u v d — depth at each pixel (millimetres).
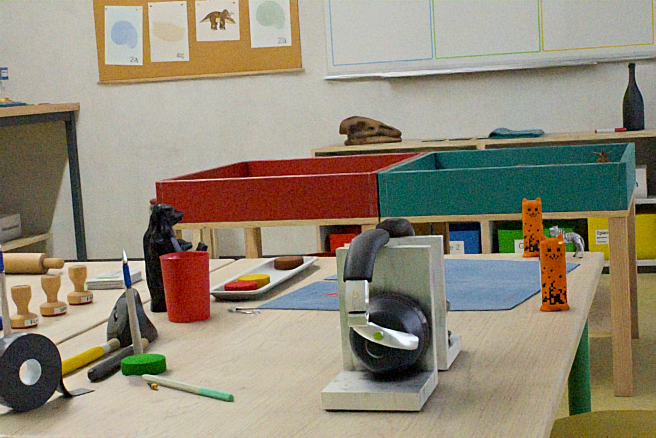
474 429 1144
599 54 5527
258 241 4438
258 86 6026
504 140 5381
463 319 1651
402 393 1213
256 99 6039
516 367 1369
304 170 4374
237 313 1799
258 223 3620
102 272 2299
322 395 1236
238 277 2040
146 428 1219
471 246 5526
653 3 5432
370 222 3522
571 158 4104
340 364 1437
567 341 1482
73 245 6435
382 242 1271
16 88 6402
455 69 5713
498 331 1562
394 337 1226
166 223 1840
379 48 5807
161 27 6113
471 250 5530
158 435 1192
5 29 6373
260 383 1371
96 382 1427
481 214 3432
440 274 1356
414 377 1271
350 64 5857
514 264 2062
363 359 1257
